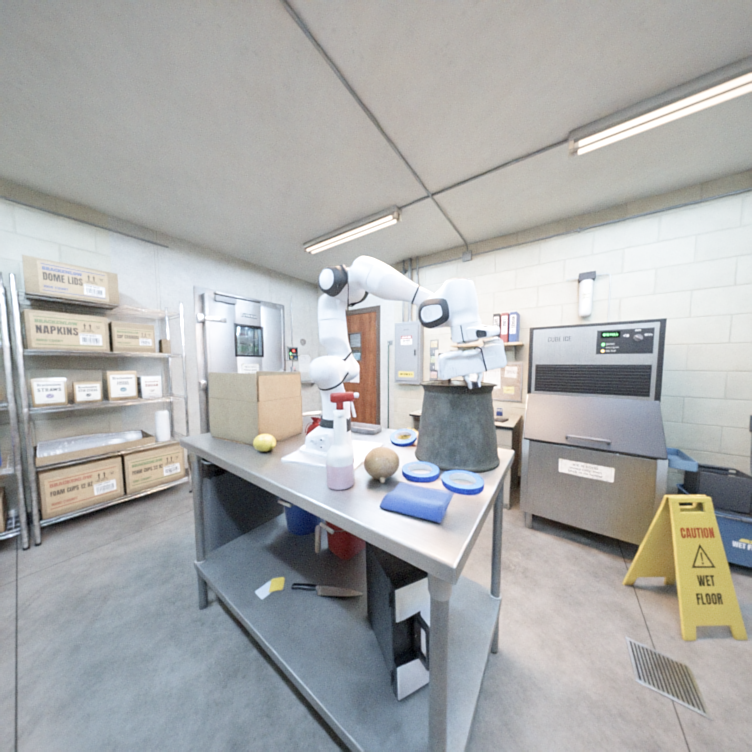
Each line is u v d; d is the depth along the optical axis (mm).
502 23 985
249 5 937
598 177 1794
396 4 934
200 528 1270
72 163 1680
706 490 1715
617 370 1726
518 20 976
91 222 2183
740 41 1038
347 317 3883
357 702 754
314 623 983
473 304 691
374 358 3633
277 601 1073
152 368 2550
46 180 1837
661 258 1982
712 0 922
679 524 1233
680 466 1460
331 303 963
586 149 1460
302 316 4010
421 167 1707
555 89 1221
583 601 1348
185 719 897
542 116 1354
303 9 948
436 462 884
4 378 1869
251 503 1597
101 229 2232
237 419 1152
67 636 1169
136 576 1499
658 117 1307
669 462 1485
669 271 1962
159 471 2288
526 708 928
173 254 2651
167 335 2594
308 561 1291
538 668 1050
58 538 1823
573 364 1866
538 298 2459
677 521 1235
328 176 1791
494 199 2036
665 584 1451
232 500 1497
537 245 2440
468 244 2801
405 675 756
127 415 2414
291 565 1265
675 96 1208
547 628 1210
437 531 553
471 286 688
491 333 663
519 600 1353
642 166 1694
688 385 1939
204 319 2849
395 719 718
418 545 510
